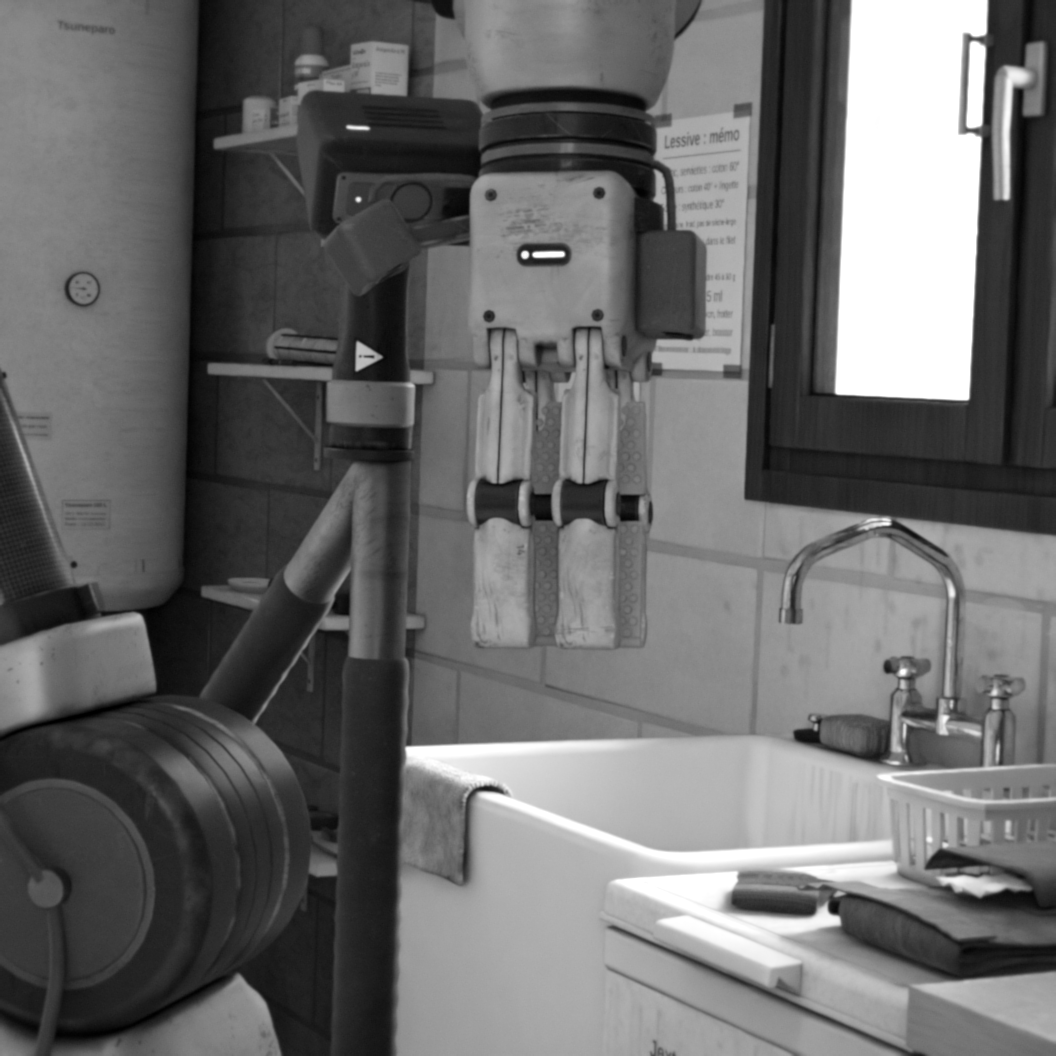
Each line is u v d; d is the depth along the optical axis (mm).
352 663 1440
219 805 1031
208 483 4501
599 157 901
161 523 4256
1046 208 2434
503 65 904
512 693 3458
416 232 917
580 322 885
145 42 4147
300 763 4118
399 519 1436
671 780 2688
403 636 1447
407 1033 2435
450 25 3637
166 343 4238
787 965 1691
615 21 896
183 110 4252
